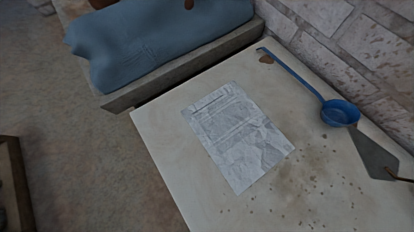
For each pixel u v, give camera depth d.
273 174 0.325
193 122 0.369
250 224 0.289
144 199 0.961
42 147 1.086
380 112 0.348
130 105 0.410
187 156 0.338
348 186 0.316
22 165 1.027
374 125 0.370
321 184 0.317
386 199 0.307
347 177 0.323
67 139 1.110
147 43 0.358
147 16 0.338
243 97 0.398
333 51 0.359
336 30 0.328
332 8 0.308
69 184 0.992
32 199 0.957
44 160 1.051
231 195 0.308
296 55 0.456
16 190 0.922
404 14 0.234
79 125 1.153
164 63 0.399
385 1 0.242
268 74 0.429
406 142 0.338
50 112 1.194
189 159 0.336
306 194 0.310
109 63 0.332
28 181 0.998
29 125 1.150
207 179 0.320
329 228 0.287
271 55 0.417
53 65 1.378
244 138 0.355
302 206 0.301
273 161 0.335
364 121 0.374
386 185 0.318
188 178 0.320
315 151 0.344
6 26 1.574
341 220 0.293
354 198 0.308
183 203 0.302
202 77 0.423
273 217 0.294
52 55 1.424
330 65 0.382
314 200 0.306
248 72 0.431
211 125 0.367
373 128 0.367
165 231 0.897
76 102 1.230
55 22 1.603
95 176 1.013
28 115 1.183
